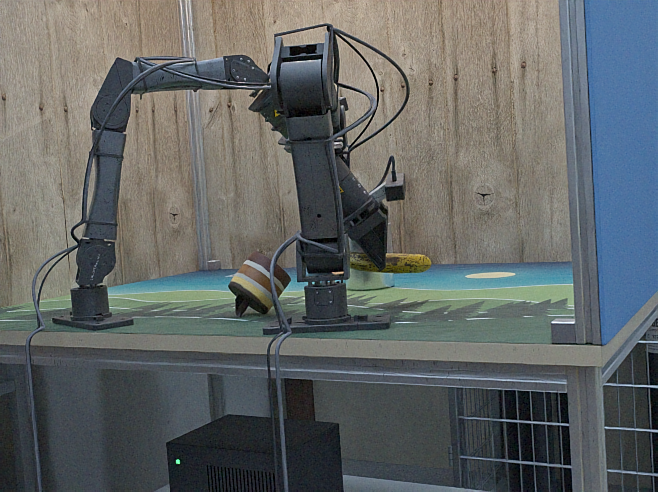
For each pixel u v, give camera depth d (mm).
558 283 1603
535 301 1389
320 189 1208
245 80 1545
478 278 1781
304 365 1219
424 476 2907
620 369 2656
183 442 1962
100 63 2162
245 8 2377
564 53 988
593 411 1018
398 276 1934
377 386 3073
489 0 2043
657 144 1470
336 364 1184
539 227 2032
